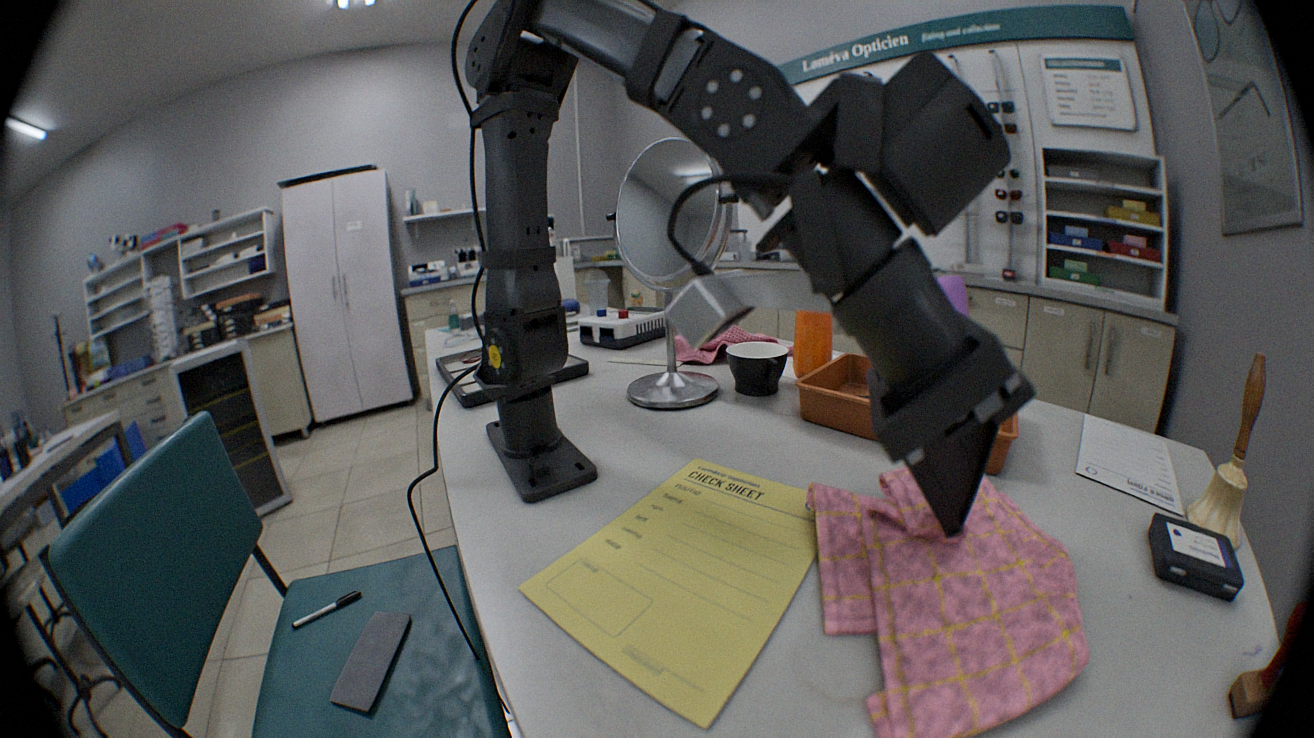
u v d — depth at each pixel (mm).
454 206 3070
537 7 226
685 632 190
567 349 376
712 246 2969
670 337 539
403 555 1220
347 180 2182
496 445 406
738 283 208
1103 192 759
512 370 335
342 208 2211
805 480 326
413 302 2485
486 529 284
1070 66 695
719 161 179
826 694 141
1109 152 628
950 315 155
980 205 1318
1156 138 467
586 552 258
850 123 139
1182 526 90
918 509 217
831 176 164
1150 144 498
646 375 612
